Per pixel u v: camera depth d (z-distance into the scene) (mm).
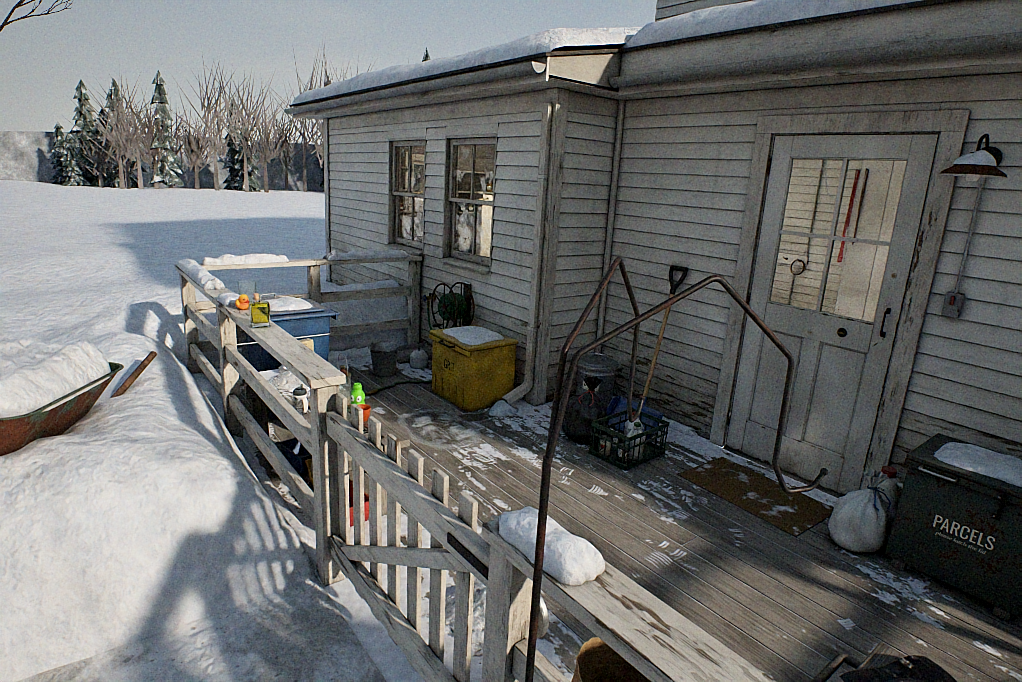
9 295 5922
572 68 3658
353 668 2002
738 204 3691
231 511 2290
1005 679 2076
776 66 2985
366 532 2795
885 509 2821
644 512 3111
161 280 6783
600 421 3767
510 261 4558
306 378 2185
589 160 4275
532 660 904
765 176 3512
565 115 4005
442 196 5230
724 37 3288
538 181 4105
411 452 1763
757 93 3500
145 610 2067
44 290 6318
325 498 2309
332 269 7504
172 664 1961
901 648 2219
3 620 1828
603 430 3647
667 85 3627
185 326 4490
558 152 4045
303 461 3257
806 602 2465
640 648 980
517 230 4453
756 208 3573
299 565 2407
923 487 2579
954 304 2794
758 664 2122
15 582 1872
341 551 2258
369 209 6442
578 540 1195
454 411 4318
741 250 3685
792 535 2964
